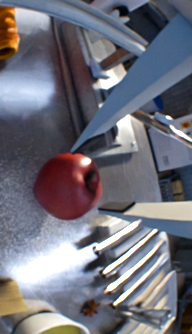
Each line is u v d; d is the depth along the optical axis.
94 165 0.182
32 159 0.199
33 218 0.185
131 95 0.054
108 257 0.238
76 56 0.239
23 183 0.186
